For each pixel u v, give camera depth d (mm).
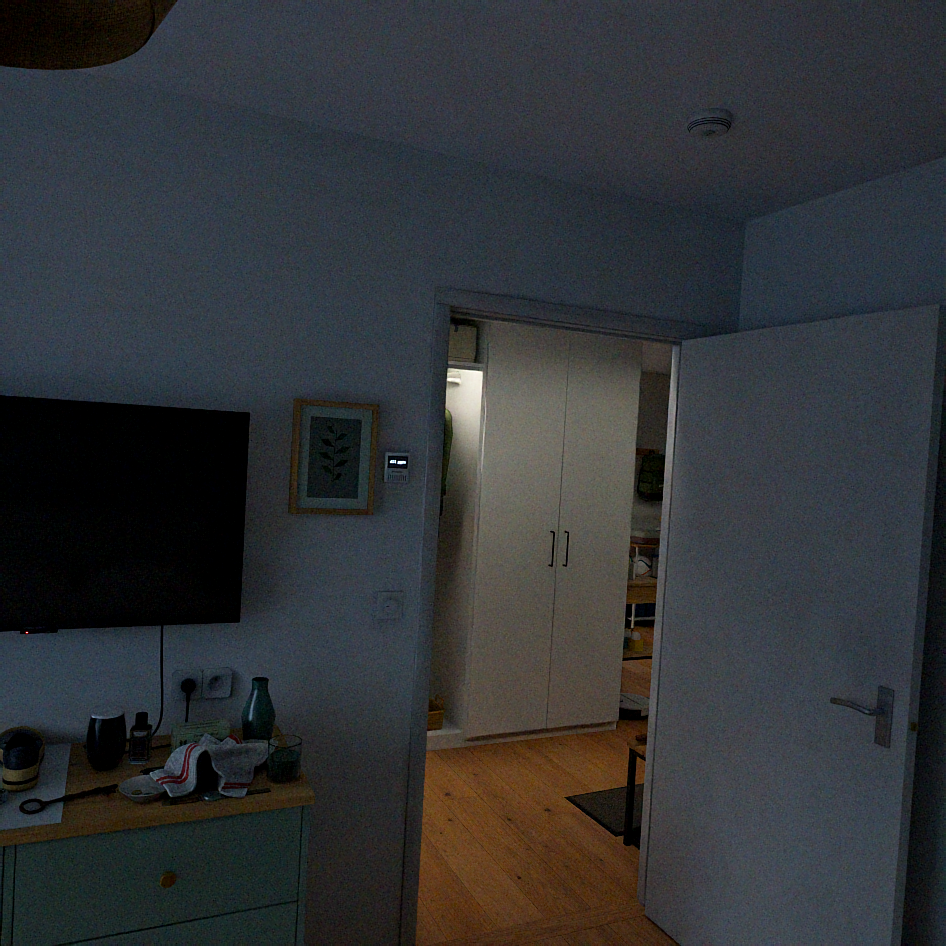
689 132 2007
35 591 1884
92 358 1976
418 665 2373
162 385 2047
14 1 804
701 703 2579
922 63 1667
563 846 3259
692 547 2643
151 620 1996
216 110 2065
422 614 2369
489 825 3404
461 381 4462
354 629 2298
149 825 1645
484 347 4205
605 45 1667
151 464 1976
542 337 4323
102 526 1937
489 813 3517
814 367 2230
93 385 1980
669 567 2741
